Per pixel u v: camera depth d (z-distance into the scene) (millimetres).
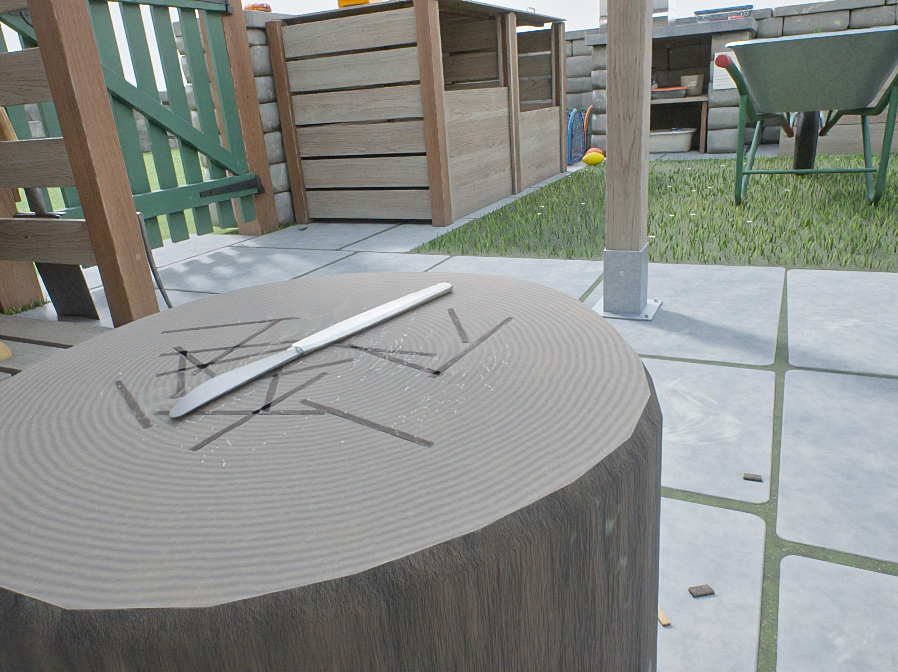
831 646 591
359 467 249
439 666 210
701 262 1819
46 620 191
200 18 2496
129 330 433
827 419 968
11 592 198
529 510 219
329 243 2462
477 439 263
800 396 1041
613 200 1392
